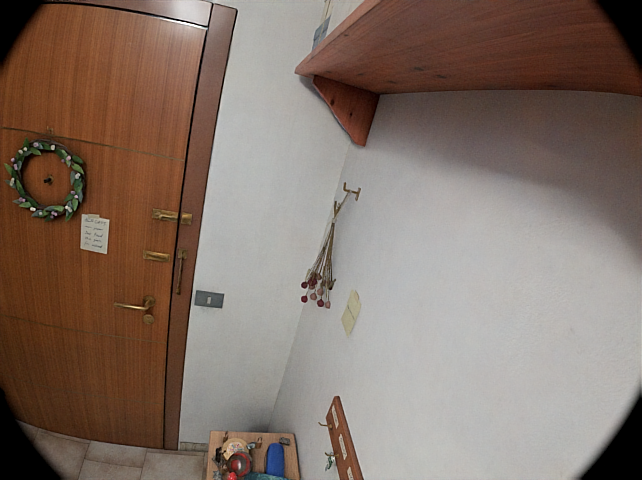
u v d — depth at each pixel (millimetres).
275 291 1386
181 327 1354
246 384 1564
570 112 349
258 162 1162
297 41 1032
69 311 1226
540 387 329
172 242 1200
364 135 1015
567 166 347
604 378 262
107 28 892
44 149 985
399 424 575
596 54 227
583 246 314
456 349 476
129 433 1548
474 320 453
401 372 606
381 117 938
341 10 492
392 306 687
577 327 304
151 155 1068
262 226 1260
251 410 1643
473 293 466
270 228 1269
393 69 568
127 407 1474
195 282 1299
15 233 1064
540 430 313
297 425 1199
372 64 577
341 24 437
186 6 918
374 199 882
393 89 798
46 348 1270
